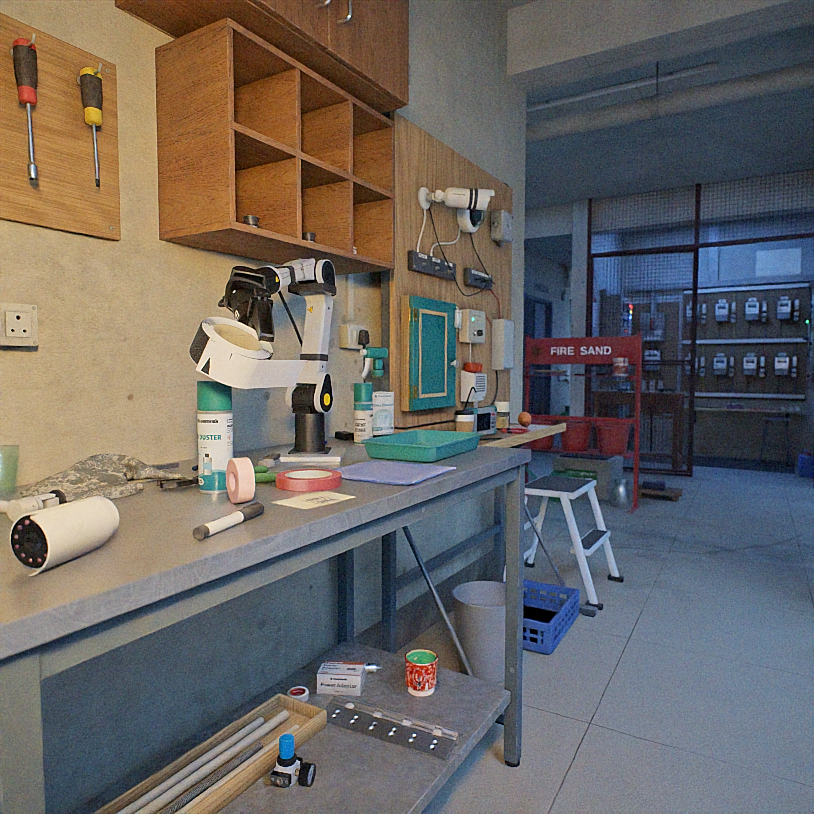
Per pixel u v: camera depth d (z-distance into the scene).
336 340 1.844
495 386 2.556
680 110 2.968
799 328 6.579
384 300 1.899
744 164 5.041
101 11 1.186
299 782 1.195
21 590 0.570
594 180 5.479
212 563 0.681
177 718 1.392
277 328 1.627
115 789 1.197
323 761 1.283
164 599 0.650
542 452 7.322
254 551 0.735
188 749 1.322
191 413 1.398
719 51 3.235
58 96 1.104
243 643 1.559
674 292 7.236
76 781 1.193
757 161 4.967
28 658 0.527
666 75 3.472
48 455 1.127
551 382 9.655
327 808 1.146
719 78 3.538
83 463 1.088
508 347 2.538
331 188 1.547
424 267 1.978
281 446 1.597
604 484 4.718
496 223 2.431
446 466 1.247
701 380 7.104
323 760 1.286
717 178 5.416
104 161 1.182
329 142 1.543
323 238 1.569
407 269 1.931
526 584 2.598
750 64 3.374
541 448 4.622
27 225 1.083
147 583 0.611
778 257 6.671
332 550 0.894
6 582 0.592
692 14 2.460
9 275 1.060
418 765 1.270
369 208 1.723
